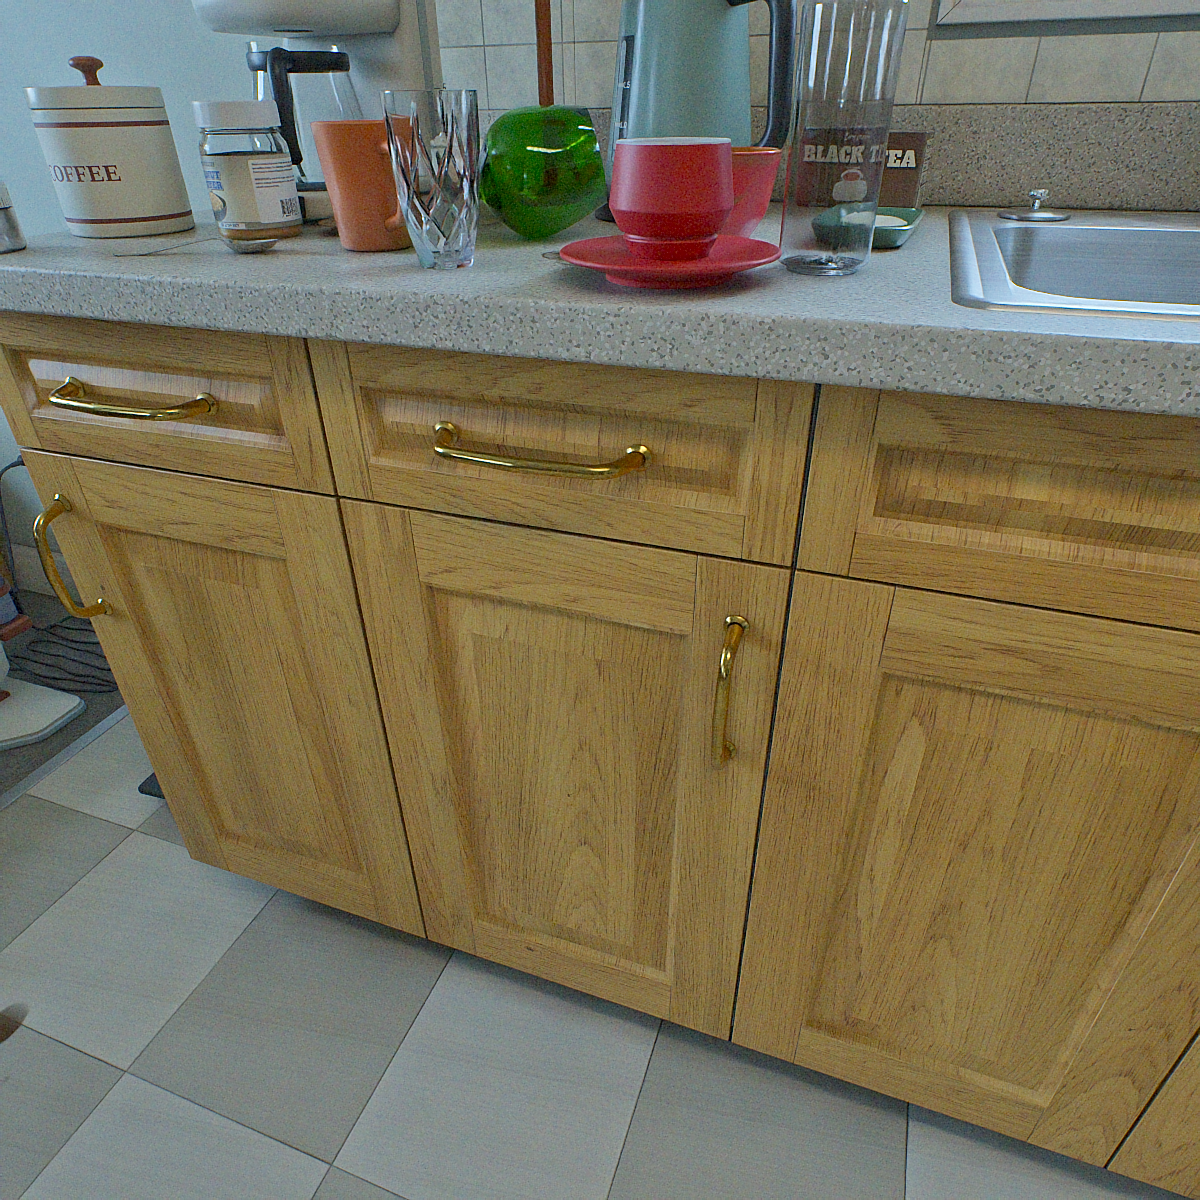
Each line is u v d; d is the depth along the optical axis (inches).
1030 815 24.37
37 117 28.88
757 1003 33.72
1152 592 19.80
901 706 24.23
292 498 28.22
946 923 27.80
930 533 21.08
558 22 38.53
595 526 24.46
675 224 20.37
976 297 19.04
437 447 23.22
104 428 29.73
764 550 22.88
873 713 24.50
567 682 28.21
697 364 19.51
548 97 36.61
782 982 32.45
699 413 21.49
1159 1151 29.84
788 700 25.25
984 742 23.64
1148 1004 26.46
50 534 73.69
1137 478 18.91
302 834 39.56
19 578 78.11
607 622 26.57
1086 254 30.57
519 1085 38.42
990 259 23.84
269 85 30.03
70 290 25.20
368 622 30.11
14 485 71.85
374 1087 38.42
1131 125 32.87
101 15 46.63
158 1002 42.20
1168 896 24.08
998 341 17.03
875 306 19.05
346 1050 39.94
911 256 25.03
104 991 42.77
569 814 31.79
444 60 41.15
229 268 24.64
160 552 32.56
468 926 38.49
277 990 42.69
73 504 32.60
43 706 60.91
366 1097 38.03
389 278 22.89
